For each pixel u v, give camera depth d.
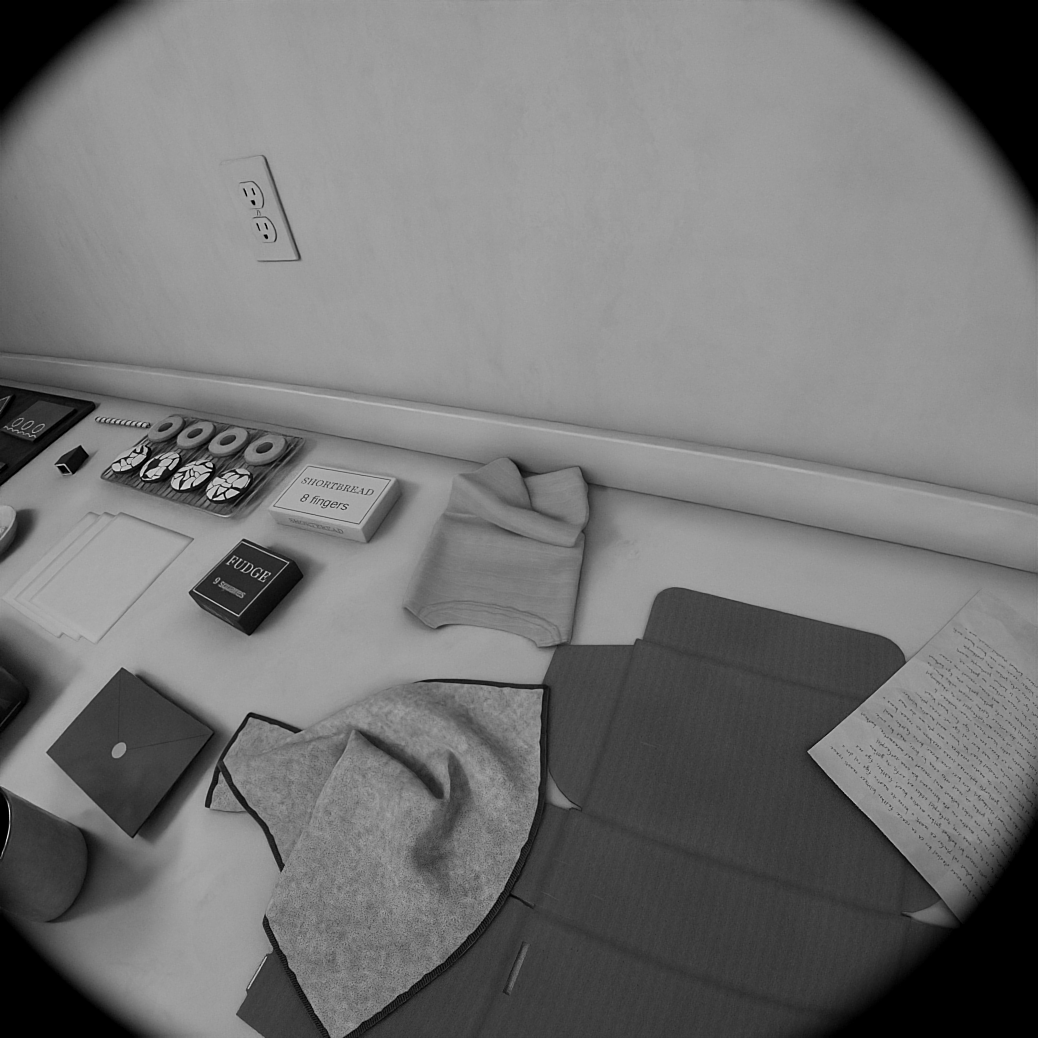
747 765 0.389
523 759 0.418
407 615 0.536
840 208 0.362
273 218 0.576
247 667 0.520
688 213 0.412
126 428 0.894
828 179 0.353
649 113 0.374
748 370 0.482
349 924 0.349
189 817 0.421
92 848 0.408
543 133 0.414
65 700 0.519
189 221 0.635
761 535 0.539
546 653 0.484
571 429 0.591
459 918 0.344
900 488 0.464
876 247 0.368
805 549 0.519
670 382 0.525
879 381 0.435
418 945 0.336
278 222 0.577
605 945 0.324
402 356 0.650
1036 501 0.432
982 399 0.402
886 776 0.362
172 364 0.875
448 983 0.320
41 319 0.965
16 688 0.509
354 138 0.479
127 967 0.340
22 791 0.450
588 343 0.533
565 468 0.626
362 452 0.737
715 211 0.403
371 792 0.402
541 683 0.465
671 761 0.401
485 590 0.532
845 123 0.324
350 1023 0.306
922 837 0.328
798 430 0.501
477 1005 0.309
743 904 0.326
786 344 0.451
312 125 0.485
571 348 0.545
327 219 0.556
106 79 0.525
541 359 0.570
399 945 0.338
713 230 0.413
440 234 0.517
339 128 0.478
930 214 0.336
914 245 0.355
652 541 0.555
